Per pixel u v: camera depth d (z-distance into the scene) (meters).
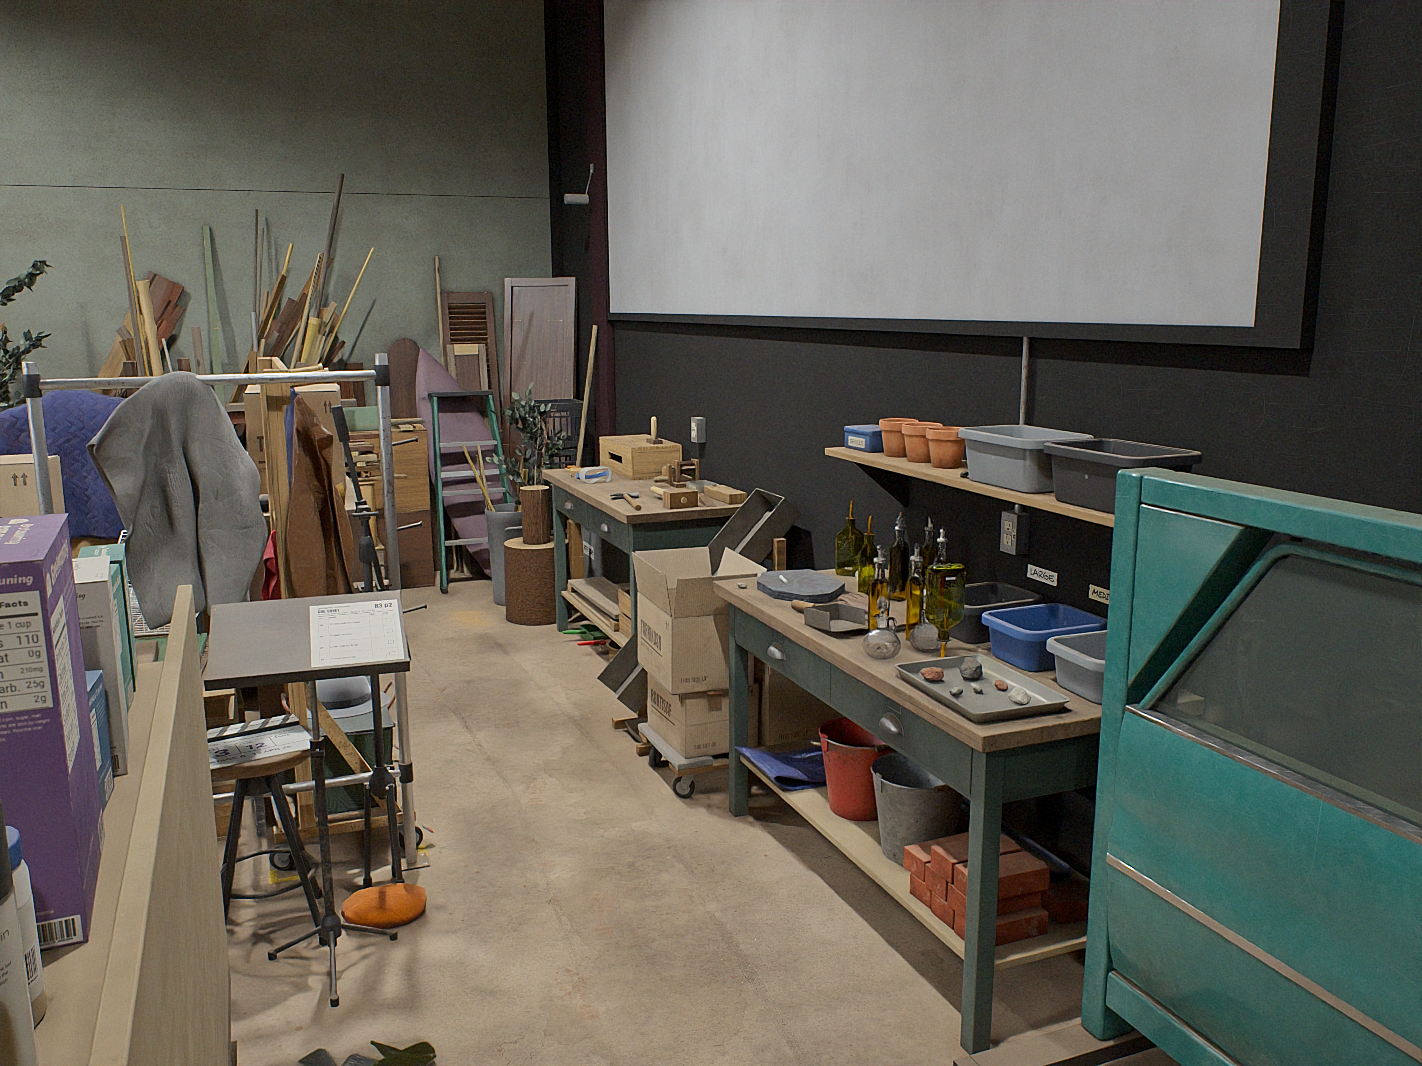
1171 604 2.175
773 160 4.531
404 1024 2.782
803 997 2.881
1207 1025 2.167
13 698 0.802
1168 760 2.187
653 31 5.641
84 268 6.581
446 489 7.192
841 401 4.235
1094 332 2.903
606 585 5.877
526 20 7.234
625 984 2.941
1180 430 2.715
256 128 6.780
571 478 5.696
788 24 4.323
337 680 3.757
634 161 6.048
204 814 1.355
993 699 2.653
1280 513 1.925
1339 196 2.277
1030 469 2.892
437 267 7.276
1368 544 1.777
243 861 3.601
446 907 3.322
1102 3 2.798
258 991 2.918
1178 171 2.618
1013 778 2.552
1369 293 2.233
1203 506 2.080
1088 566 3.053
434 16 7.031
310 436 3.391
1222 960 2.090
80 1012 0.766
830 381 4.302
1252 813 2.004
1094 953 2.457
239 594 3.119
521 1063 2.636
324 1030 2.759
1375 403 2.240
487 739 4.600
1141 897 2.275
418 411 7.227
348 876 3.504
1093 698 2.622
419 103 7.089
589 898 3.368
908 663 2.831
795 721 4.083
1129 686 2.304
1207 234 2.555
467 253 7.356
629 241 6.224
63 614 0.876
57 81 6.370
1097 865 2.427
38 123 6.373
